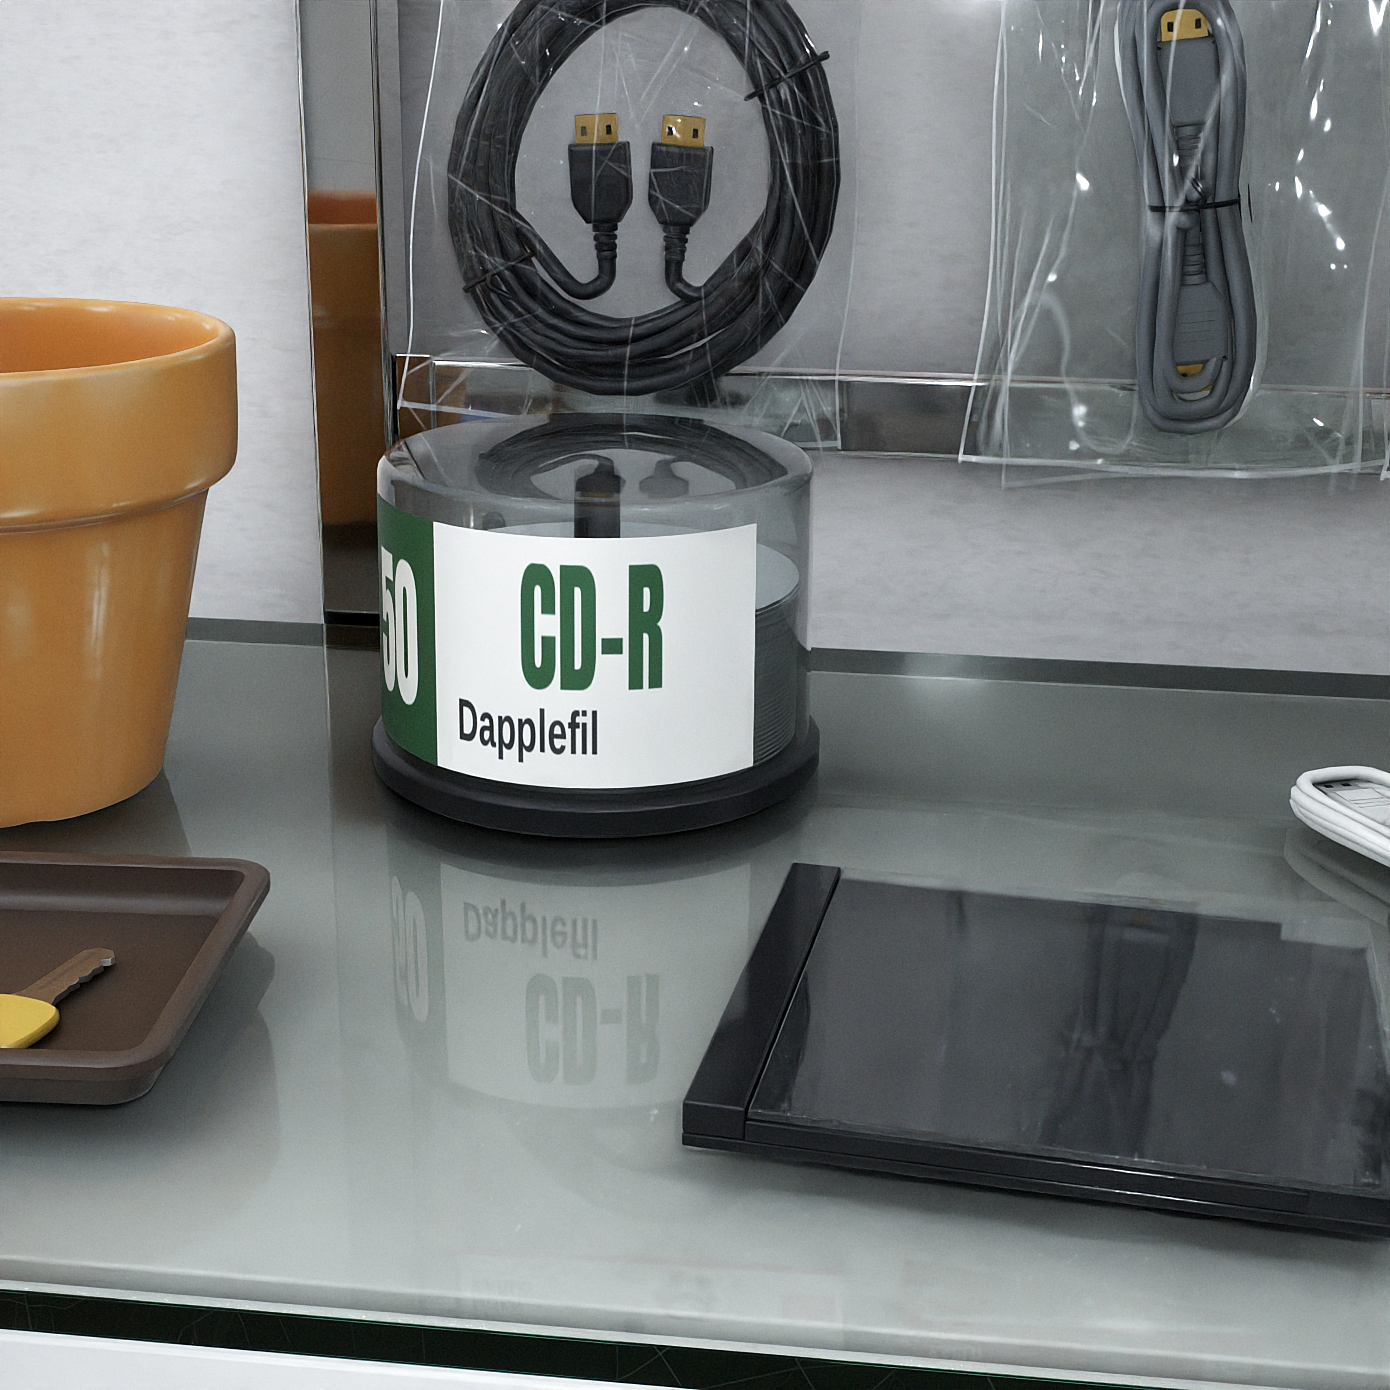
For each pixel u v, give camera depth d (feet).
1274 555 2.461
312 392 2.436
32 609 1.773
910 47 2.327
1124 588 2.495
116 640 1.841
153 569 1.849
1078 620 2.515
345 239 2.372
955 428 2.385
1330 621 2.479
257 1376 1.239
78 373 1.697
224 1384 1.243
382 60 2.316
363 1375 1.229
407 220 2.455
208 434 1.831
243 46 2.413
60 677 1.817
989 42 2.315
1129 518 2.468
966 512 2.488
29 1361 1.255
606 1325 1.276
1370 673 2.493
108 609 1.820
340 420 2.441
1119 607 2.504
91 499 1.734
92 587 1.798
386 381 2.421
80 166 2.480
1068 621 2.516
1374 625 2.474
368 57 2.304
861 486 2.493
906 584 2.525
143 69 2.435
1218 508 2.451
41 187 2.494
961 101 2.339
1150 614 2.502
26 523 1.714
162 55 2.427
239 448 2.570
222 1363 1.238
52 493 1.712
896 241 2.397
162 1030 1.427
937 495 2.486
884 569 2.523
